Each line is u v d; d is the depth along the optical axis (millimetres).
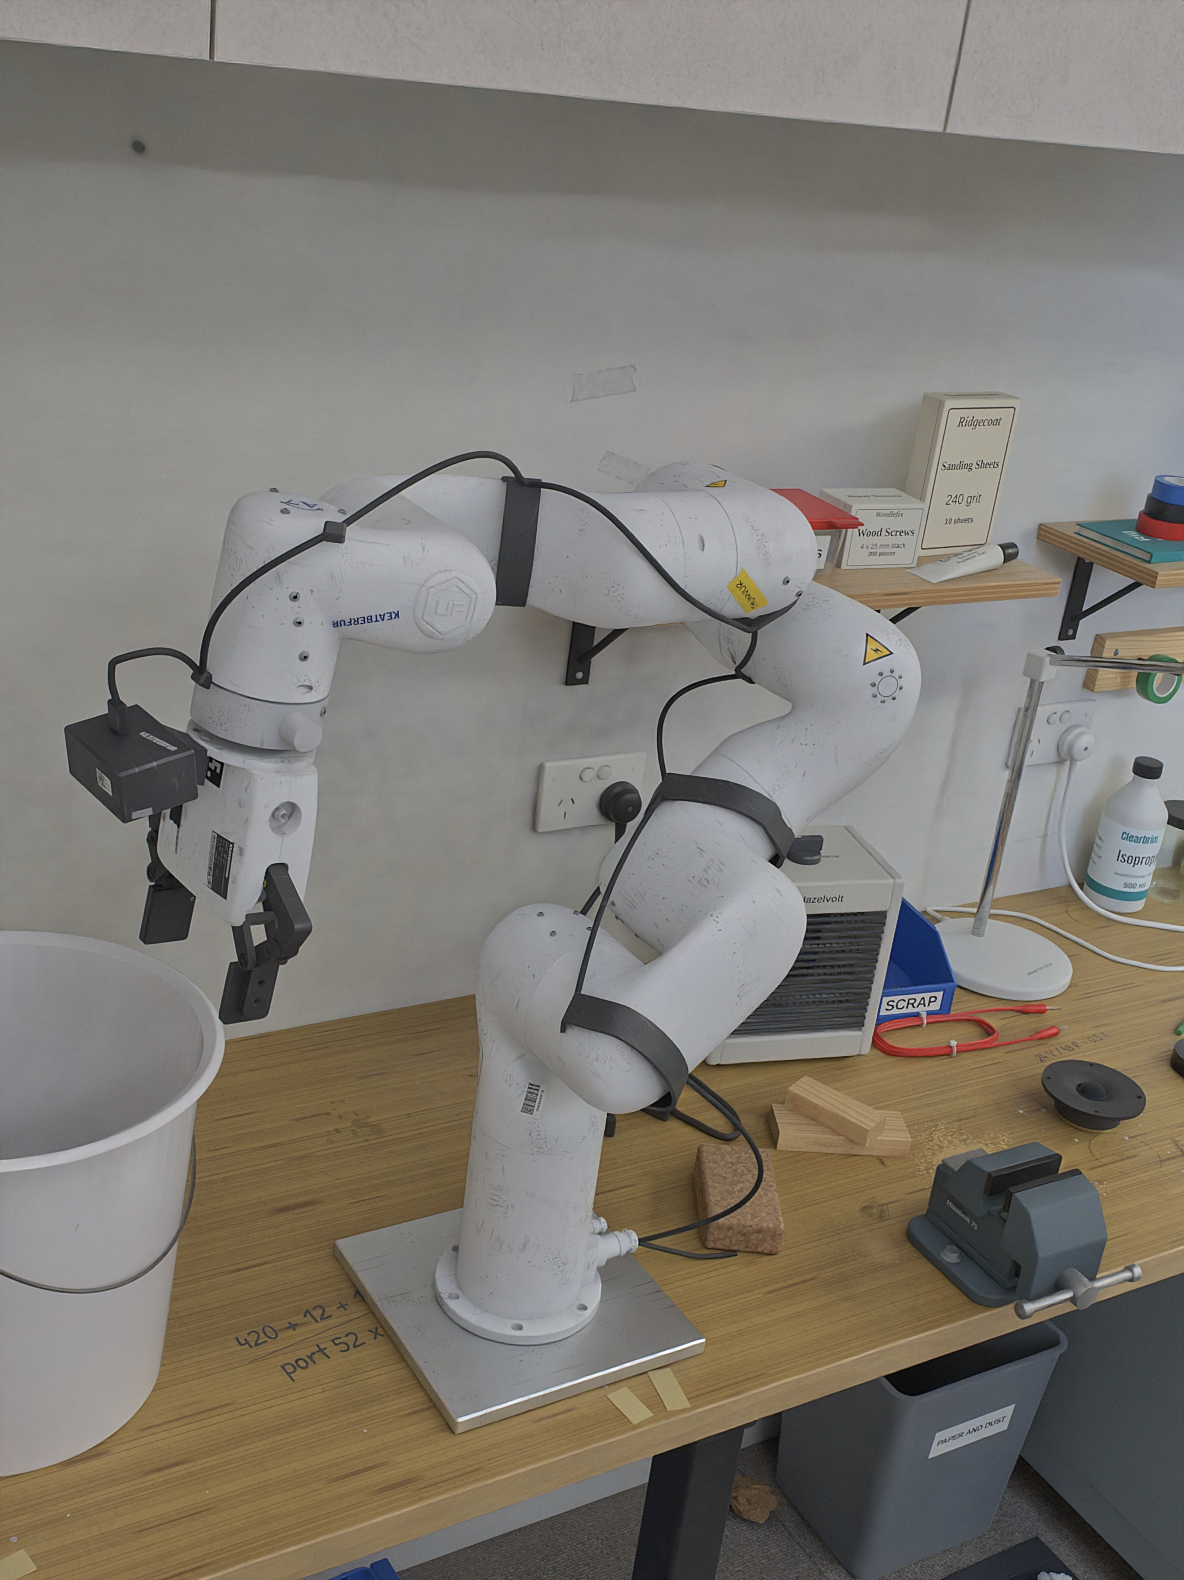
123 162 1302
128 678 1465
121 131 1293
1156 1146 1680
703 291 1590
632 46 1162
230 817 1030
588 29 1142
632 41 1161
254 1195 1453
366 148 1387
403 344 1467
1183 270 1872
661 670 1739
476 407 1524
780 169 1580
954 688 1953
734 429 1667
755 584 1159
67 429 1359
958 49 1293
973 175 1687
